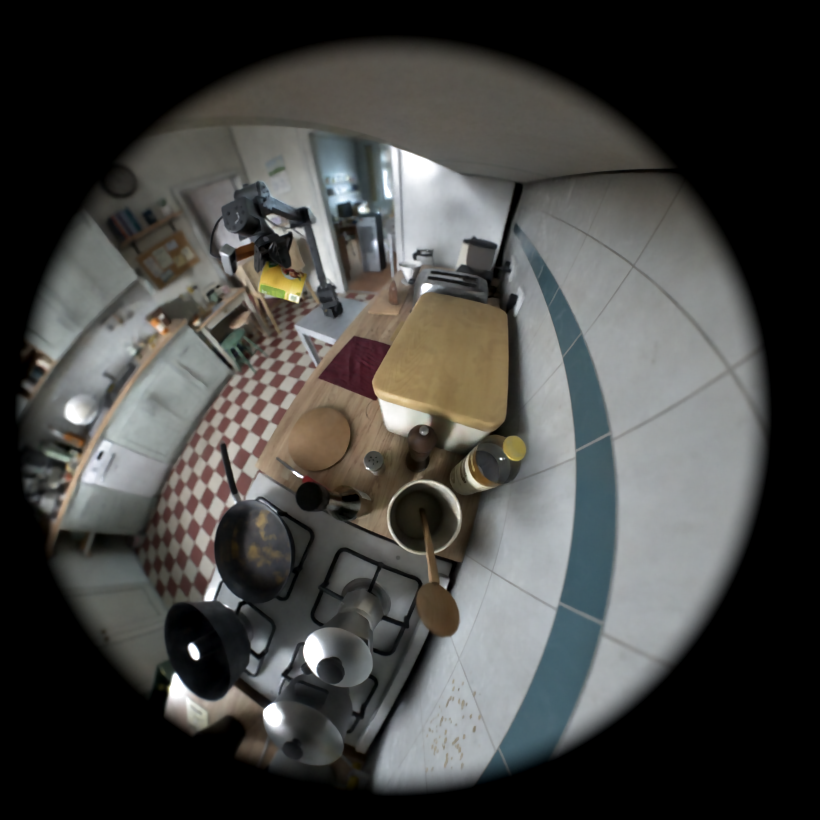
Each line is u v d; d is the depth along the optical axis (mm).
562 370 218
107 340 745
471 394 327
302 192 1396
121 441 837
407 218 832
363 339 693
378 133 109
